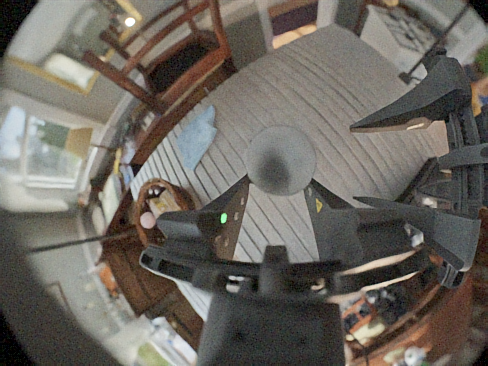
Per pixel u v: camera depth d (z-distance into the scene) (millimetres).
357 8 630
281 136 70
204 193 452
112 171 840
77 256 702
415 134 281
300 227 374
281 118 402
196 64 446
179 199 371
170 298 1397
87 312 471
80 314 401
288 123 396
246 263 62
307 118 392
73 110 391
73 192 741
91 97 444
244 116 432
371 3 390
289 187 73
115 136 800
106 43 270
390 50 360
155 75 592
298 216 378
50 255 429
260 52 992
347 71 352
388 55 391
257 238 402
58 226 630
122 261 975
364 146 336
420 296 493
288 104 398
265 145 72
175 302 1238
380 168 321
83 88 359
